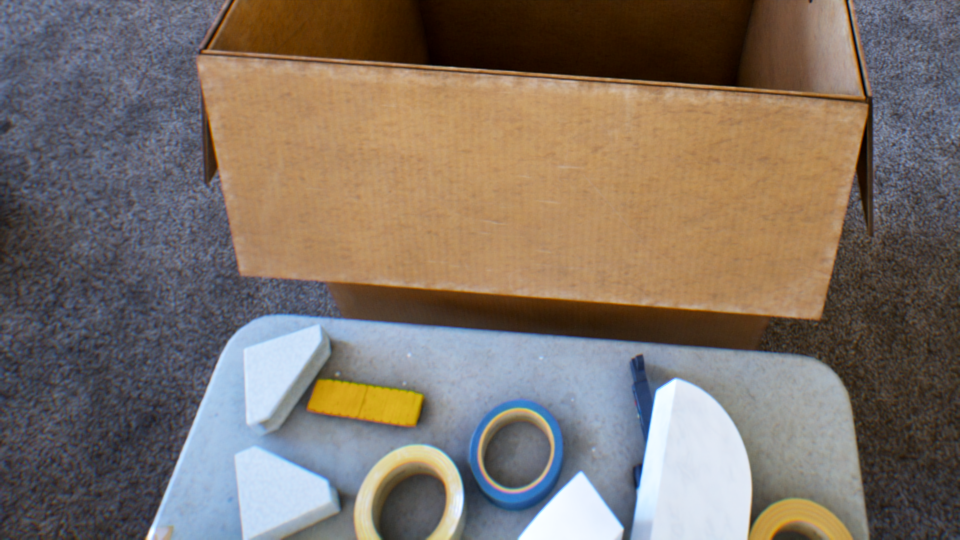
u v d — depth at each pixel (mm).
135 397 1591
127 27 2276
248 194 774
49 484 1478
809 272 782
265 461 824
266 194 773
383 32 1228
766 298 799
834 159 721
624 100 705
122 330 1678
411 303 1085
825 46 844
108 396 1586
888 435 1587
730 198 747
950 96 2193
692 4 1374
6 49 2207
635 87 700
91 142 2008
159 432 1545
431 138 733
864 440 1574
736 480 809
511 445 883
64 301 1723
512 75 709
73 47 2216
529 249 788
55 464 1500
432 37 1481
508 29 1453
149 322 1694
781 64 1080
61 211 1867
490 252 792
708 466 808
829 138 711
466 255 795
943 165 2038
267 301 1731
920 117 2146
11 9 2310
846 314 1751
